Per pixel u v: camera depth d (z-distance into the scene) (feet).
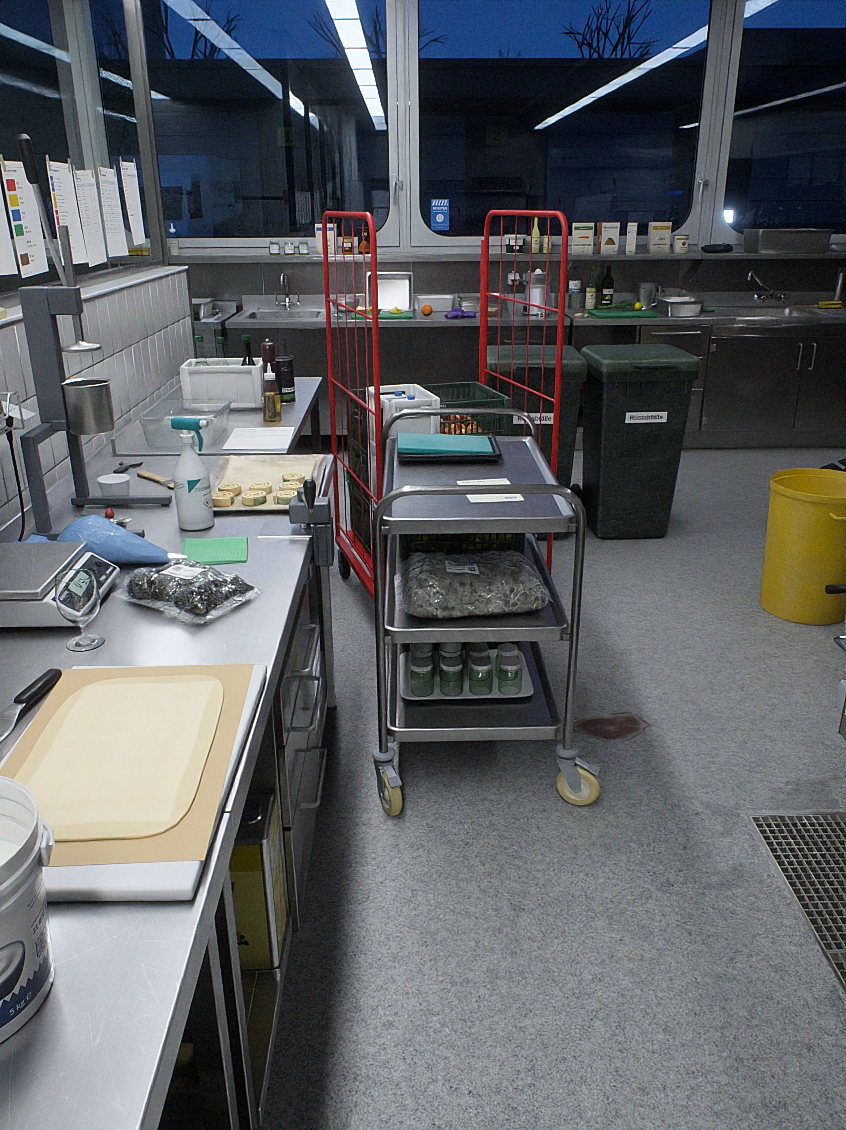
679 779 8.753
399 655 9.608
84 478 7.620
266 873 5.471
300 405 11.574
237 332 18.903
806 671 10.752
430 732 8.196
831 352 19.317
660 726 9.640
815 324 19.152
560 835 7.987
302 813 6.568
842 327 19.188
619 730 9.565
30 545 6.036
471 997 6.363
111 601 5.880
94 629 5.493
